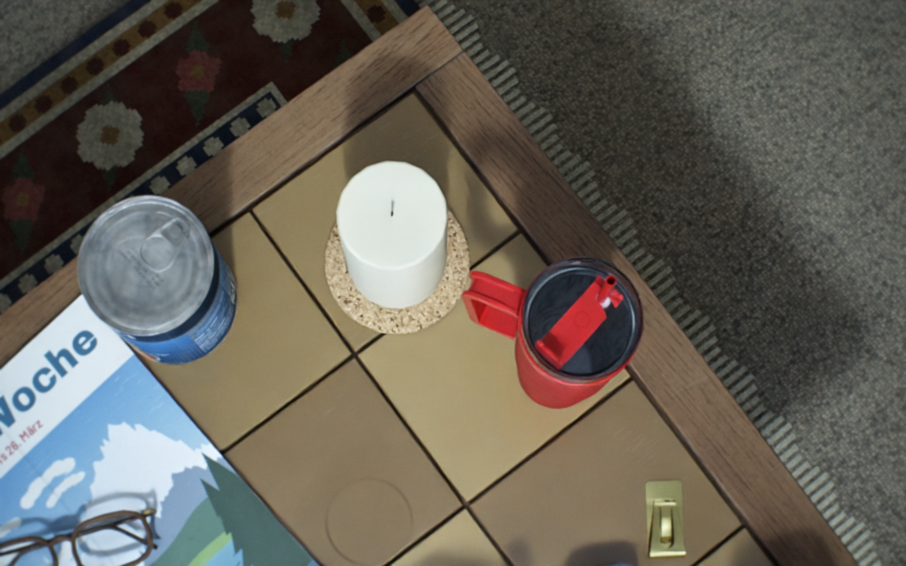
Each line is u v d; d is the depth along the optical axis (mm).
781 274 1548
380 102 1029
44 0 1605
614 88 1590
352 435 979
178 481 963
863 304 1542
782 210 1563
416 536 965
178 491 962
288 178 1022
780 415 1515
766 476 976
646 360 992
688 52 1601
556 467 976
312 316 996
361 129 1031
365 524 966
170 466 965
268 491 970
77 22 1600
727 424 983
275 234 1008
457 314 998
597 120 1582
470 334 995
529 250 1008
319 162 1020
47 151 1559
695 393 988
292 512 967
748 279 1546
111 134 1564
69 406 973
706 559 964
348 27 1594
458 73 1035
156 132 1565
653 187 1567
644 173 1570
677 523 963
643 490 973
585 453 978
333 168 1019
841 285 1546
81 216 1544
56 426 970
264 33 1592
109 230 894
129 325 881
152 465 965
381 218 884
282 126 1024
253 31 1592
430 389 986
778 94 1592
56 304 994
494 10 1608
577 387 825
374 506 969
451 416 982
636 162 1572
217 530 957
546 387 865
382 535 964
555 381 823
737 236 1556
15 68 1587
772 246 1554
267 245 1006
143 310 884
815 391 1521
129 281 888
